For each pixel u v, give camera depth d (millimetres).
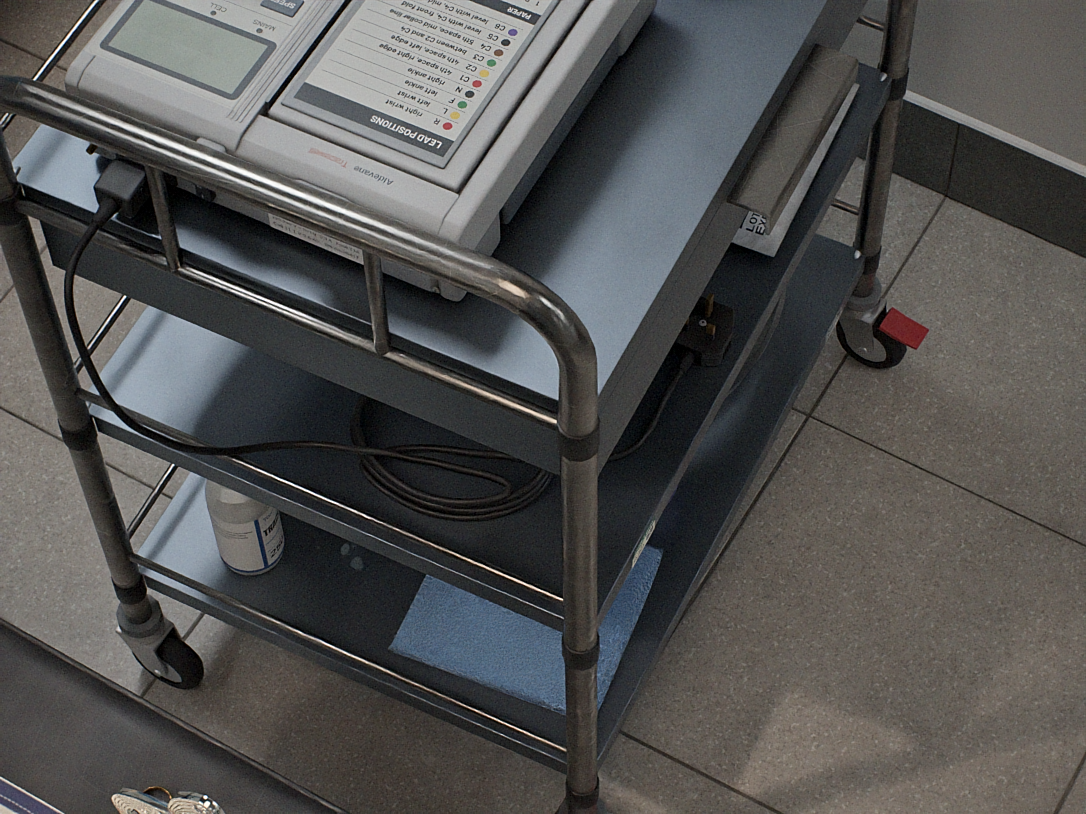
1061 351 2517
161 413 1968
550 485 1928
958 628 2350
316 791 2270
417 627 2145
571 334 1515
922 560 2390
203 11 1674
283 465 1941
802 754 2282
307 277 1667
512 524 1910
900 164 2623
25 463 2463
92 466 2011
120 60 1652
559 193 1702
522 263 1671
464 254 1512
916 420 2475
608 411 1658
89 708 1475
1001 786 2261
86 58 1654
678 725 2300
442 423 1724
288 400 1973
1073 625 2349
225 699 2321
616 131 1730
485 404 1675
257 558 2158
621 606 2153
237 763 1460
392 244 1521
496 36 1655
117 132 1571
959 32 2425
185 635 2359
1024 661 2330
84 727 1469
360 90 1632
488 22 1662
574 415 1577
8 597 2382
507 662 2126
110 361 1996
